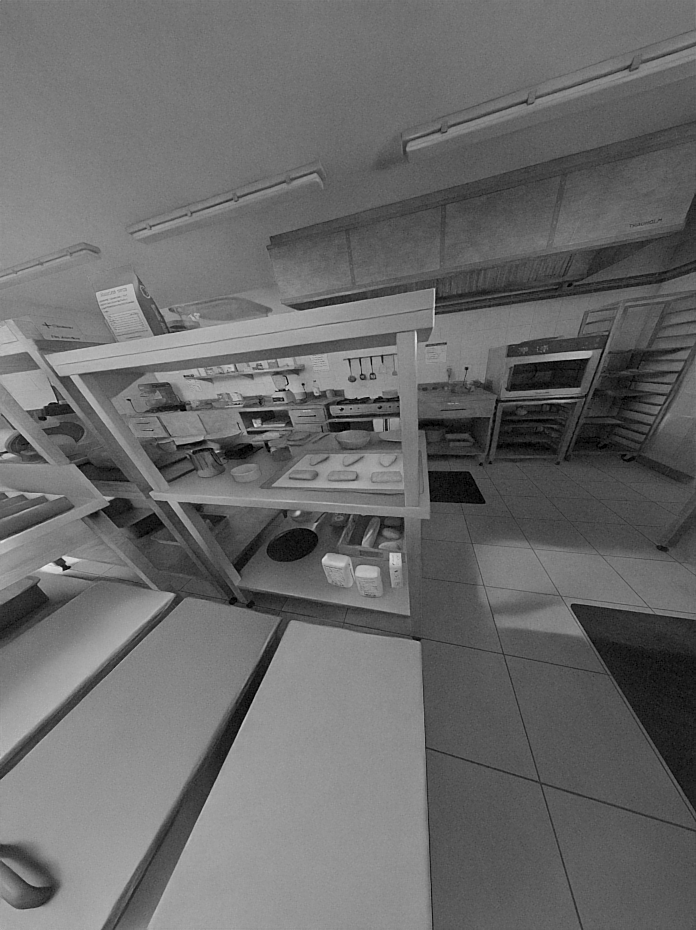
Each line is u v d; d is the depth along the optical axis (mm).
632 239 1279
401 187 1306
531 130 1043
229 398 3247
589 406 2297
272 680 427
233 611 562
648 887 471
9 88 737
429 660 861
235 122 896
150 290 2362
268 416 3252
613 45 774
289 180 1141
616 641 859
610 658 815
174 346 456
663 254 1829
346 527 1200
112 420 620
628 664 793
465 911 465
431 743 674
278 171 1129
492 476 2126
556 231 1319
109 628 550
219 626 530
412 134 986
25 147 913
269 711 388
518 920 454
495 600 1049
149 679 446
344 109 887
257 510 1551
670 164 1128
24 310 2354
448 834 542
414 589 736
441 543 1405
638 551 1226
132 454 669
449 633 940
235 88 792
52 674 469
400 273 1569
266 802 305
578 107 900
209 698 411
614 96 872
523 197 1281
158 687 433
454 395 2143
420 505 545
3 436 2230
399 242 1489
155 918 245
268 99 832
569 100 871
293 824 289
